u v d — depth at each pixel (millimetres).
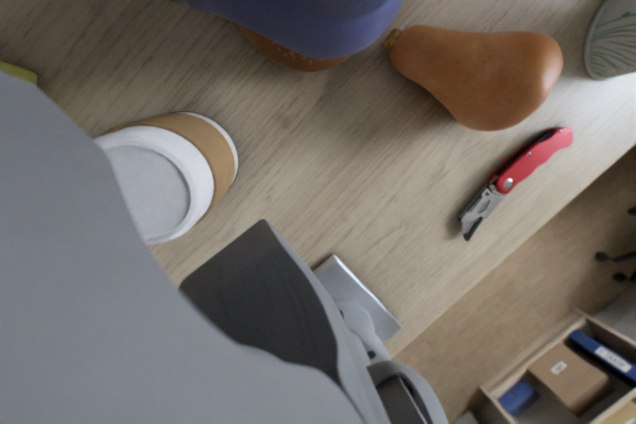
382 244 246
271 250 99
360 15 104
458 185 242
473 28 194
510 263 1388
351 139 203
